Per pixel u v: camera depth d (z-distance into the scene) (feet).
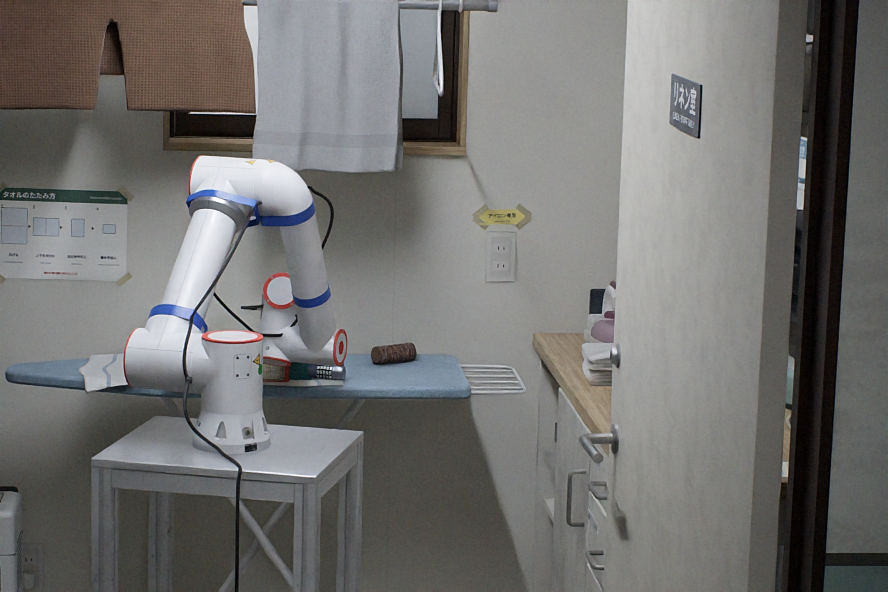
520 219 16.819
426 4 15.539
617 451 11.942
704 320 9.796
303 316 14.840
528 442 17.156
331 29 15.480
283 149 15.605
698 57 9.974
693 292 10.033
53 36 15.326
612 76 16.689
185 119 16.821
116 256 16.595
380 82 15.588
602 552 13.685
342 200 16.678
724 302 9.405
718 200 9.539
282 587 17.193
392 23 15.532
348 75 15.597
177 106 15.499
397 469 17.102
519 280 16.914
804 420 8.584
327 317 14.872
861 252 8.286
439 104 16.892
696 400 9.947
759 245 8.794
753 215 8.900
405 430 17.050
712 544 9.592
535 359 17.039
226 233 14.192
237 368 13.443
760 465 8.857
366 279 16.806
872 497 8.468
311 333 14.907
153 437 13.841
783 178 8.649
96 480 13.309
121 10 15.332
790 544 8.673
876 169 8.232
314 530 13.066
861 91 8.173
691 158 10.104
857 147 8.210
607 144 16.781
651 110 11.074
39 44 15.335
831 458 8.424
